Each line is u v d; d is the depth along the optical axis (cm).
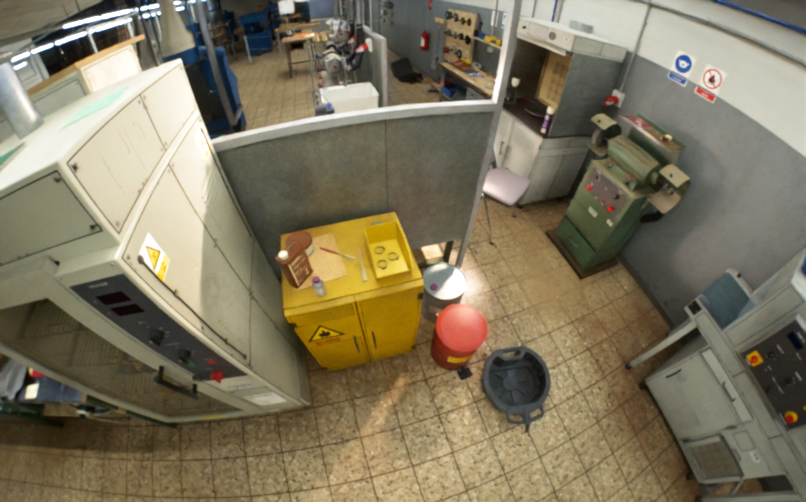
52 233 31.4
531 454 135.8
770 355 63.4
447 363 167.7
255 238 132.4
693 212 155.5
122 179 41.8
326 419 153.1
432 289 178.1
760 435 63.3
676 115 150.8
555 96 257.9
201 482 115.4
